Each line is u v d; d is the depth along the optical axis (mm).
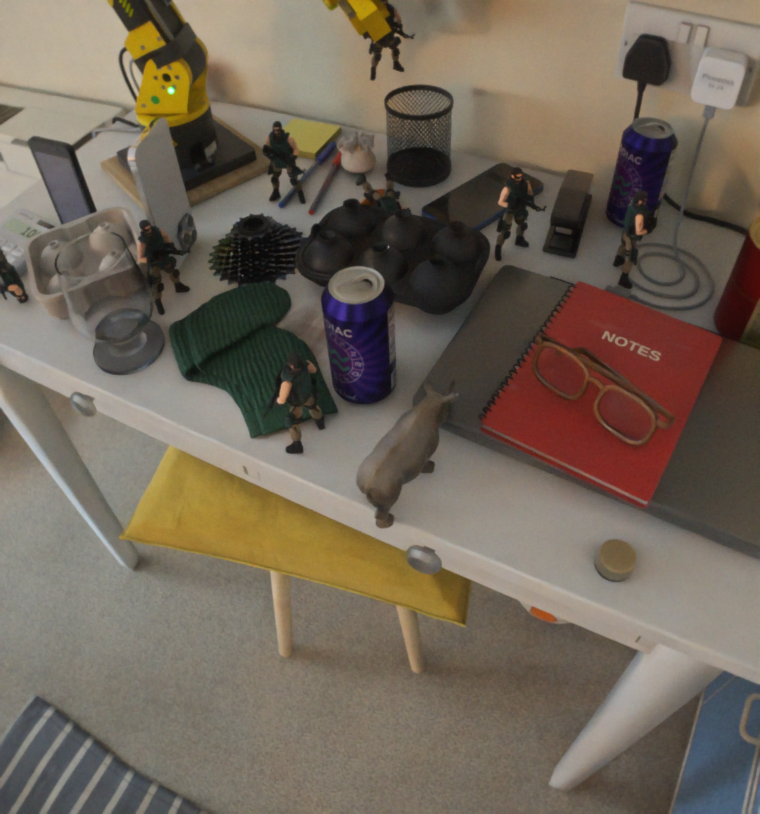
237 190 863
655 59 677
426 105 885
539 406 586
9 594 1330
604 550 517
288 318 711
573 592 514
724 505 531
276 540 770
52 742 1138
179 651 1250
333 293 553
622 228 779
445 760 1114
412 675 1208
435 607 743
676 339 628
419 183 841
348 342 568
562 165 857
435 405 557
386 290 558
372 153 860
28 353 700
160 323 716
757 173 740
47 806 1075
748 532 515
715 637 485
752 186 754
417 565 615
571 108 795
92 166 926
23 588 1337
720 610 497
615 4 683
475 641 1241
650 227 665
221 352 671
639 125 702
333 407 627
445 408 571
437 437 553
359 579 756
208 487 794
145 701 1192
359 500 573
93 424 1595
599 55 732
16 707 1187
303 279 748
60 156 715
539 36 748
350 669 1219
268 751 1134
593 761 874
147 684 1212
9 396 916
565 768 960
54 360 692
